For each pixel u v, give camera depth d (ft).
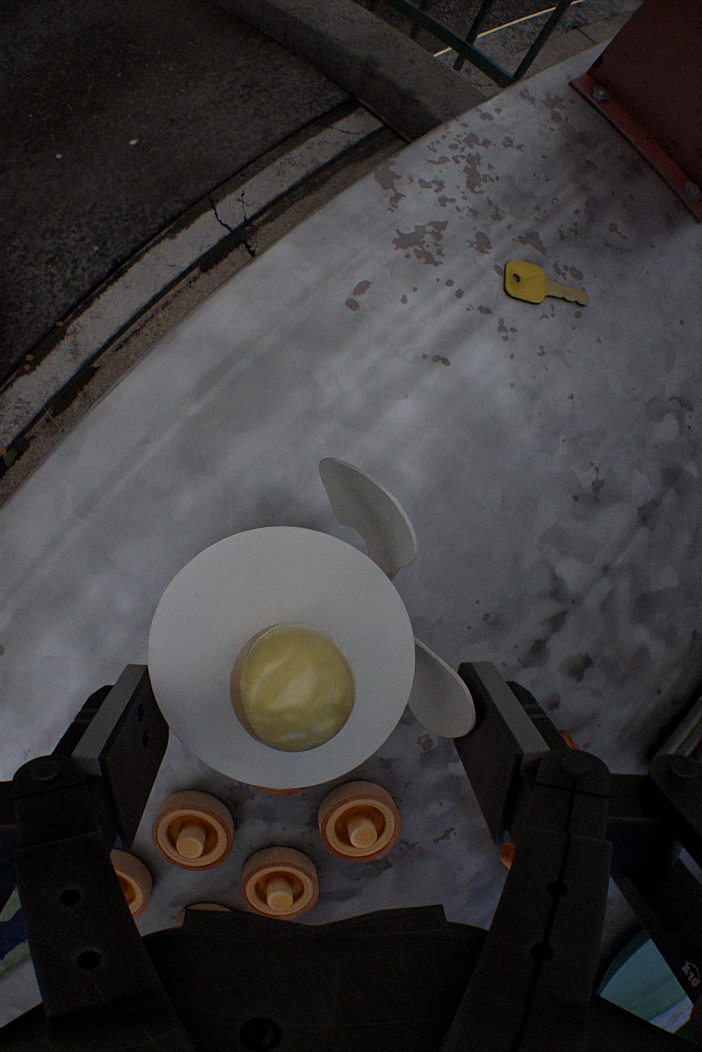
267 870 0.759
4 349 3.063
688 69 0.618
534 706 0.339
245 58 3.150
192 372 0.767
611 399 0.853
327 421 0.795
